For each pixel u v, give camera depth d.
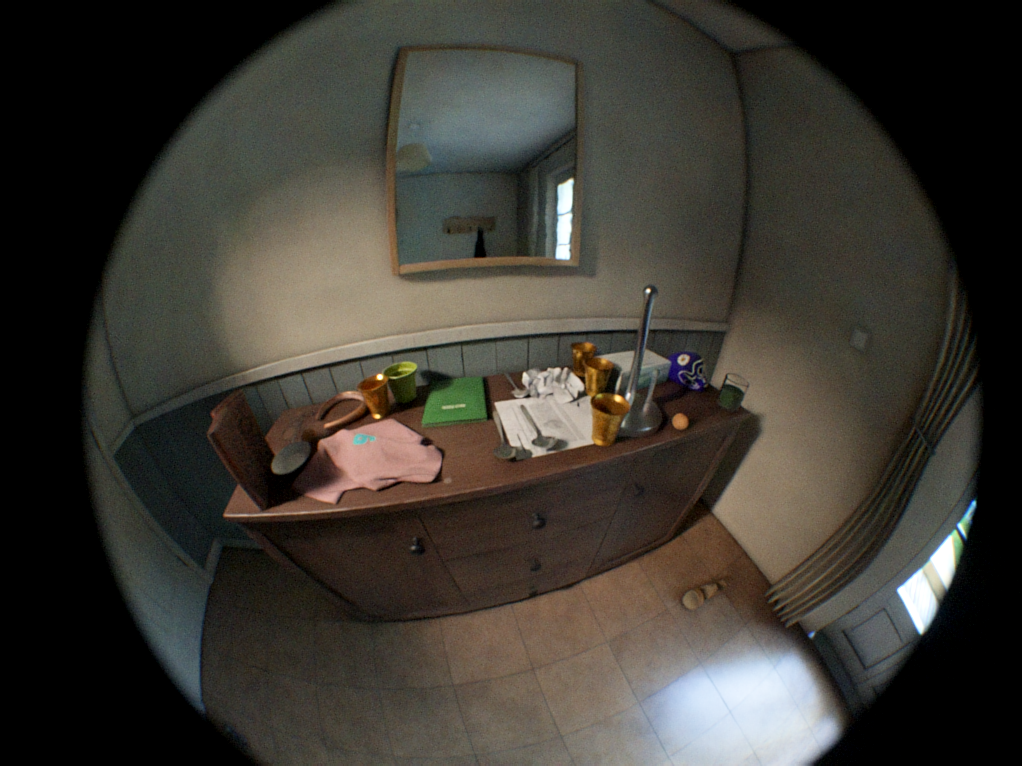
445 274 0.609
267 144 0.204
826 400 0.597
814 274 0.534
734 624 0.684
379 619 0.691
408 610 0.700
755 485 0.958
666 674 0.583
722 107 0.412
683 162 0.567
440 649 0.698
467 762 0.309
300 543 0.397
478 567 0.610
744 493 1.022
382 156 0.384
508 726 0.459
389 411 0.608
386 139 0.360
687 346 1.001
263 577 0.711
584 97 0.400
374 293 0.570
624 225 0.665
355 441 0.470
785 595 0.646
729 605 0.769
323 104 0.214
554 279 0.705
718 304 0.943
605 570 1.015
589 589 0.943
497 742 0.398
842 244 0.367
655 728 0.394
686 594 0.853
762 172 0.538
